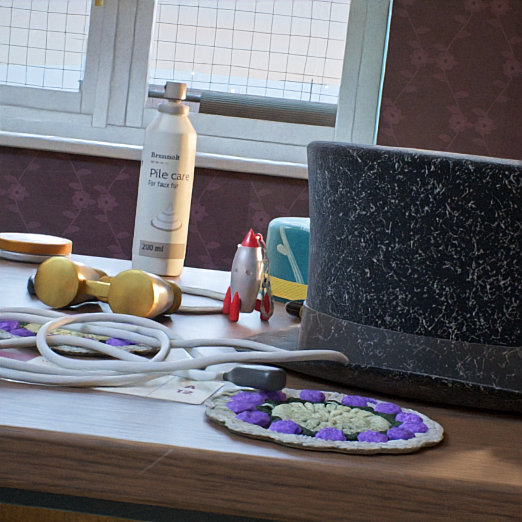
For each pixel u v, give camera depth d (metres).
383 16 2.862
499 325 0.737
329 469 0.570
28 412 0.605
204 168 2.759
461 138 2.726
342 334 0.773
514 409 0.716
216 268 2.780
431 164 0.726
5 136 2.739
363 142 2.892
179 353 0.799
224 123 2.912
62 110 2.916
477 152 2.728
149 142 1.161
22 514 0.932
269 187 2.757
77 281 0.910
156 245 1.163
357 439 0.612
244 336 0.891
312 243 0.809
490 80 2.711
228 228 2.770
